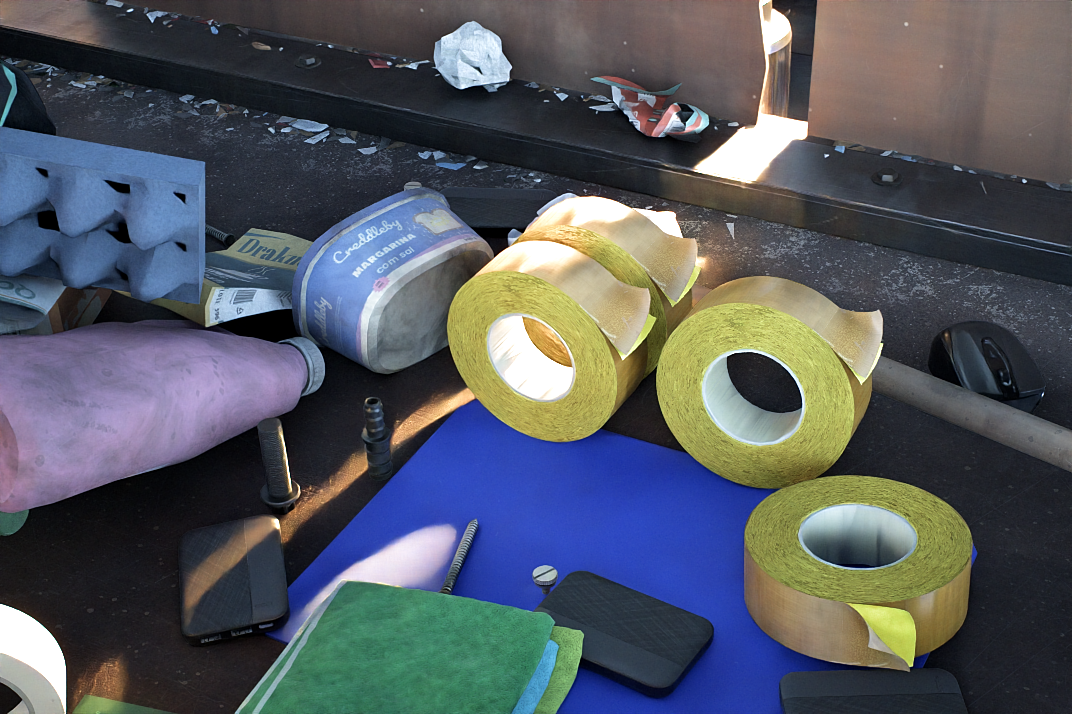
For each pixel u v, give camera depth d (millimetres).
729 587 1079
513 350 1216
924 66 1451
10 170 1134
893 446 1195
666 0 1536
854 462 1182
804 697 976
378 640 1017
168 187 1136
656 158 1483
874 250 1411
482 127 1547
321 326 1269
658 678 996
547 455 1198
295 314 1274
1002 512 1132
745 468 1152
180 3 1808
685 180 1472
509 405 1212
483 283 1165
